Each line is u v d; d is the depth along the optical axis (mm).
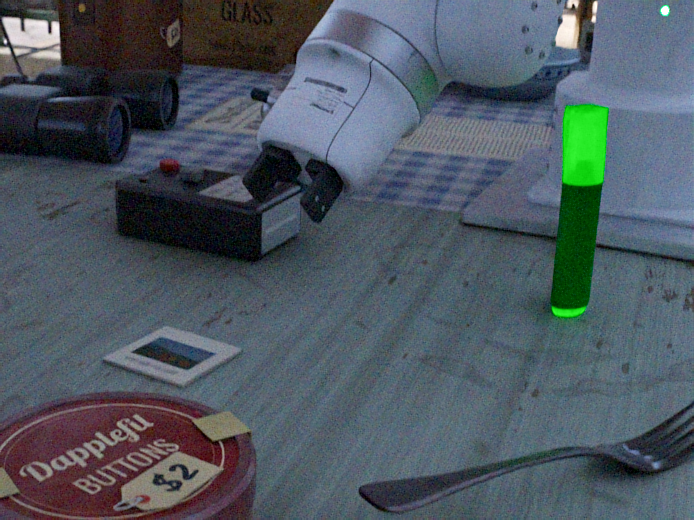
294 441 509
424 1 607
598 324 648
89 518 376
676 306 678
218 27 1283
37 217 782
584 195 628
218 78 1240
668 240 754
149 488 393
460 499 470
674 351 617
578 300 651
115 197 771
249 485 404
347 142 596
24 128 899
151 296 659
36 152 912
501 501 470
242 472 406
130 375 563
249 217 706
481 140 1032
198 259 719
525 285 700
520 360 599
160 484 396
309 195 595
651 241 757
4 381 552
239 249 716
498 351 608
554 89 1198
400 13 610
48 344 593
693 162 786
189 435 431
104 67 1087
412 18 611
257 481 477
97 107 890
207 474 403
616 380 581
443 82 634
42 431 429
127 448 420
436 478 435
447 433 522
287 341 609
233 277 692
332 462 493
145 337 600
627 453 504
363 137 599
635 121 774
